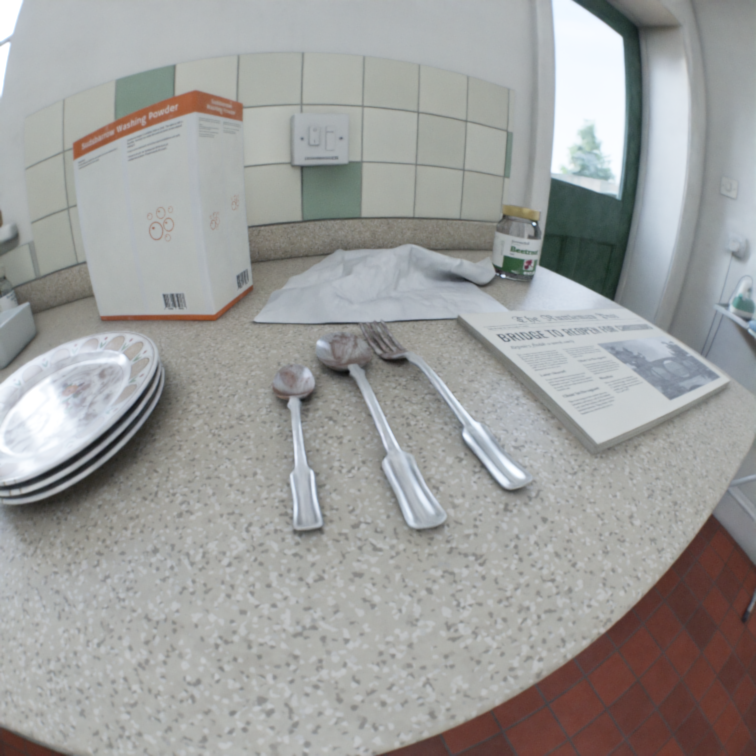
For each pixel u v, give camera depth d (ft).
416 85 1.435
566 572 0.378
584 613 0.319
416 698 0.256
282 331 0.990
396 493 0.501
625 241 3.656
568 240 3.331
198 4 0.791
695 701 1.078
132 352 0.686
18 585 0.252
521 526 0.454
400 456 0.551
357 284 1.174
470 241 2.081
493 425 0.654
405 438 0.622
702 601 2.100
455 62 1.403
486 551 0.423
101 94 0.885
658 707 1.273
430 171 1.768
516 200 2.065
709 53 1.216
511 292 1.384
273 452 0.581
